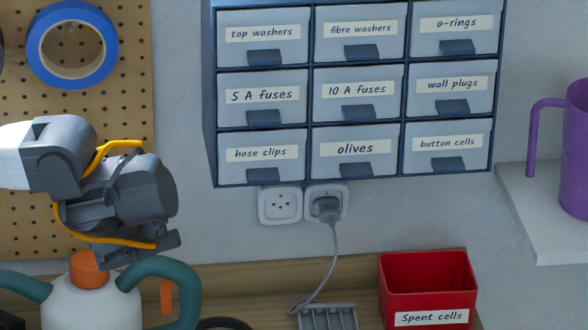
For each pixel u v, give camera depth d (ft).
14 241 7.597
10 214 7.520
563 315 8.357
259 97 6.891
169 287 7.338
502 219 7.999
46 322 7.297
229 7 6.664
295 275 7.937
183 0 7.168
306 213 7.718
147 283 7.843
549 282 8.236
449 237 8.011
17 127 6.067
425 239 7.998
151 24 7.206
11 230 7.565
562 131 7.785
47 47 7.114
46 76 6.963
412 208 7.894
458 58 6.931
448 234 8.001
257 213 7.720
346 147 7.075
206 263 7.895
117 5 7.058
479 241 8.048
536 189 7.625
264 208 7.674
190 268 7.299
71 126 6.016
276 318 7.808
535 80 7.620
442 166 7.116
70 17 6.852
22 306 7.813
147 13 7.096
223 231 7.814
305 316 7.738
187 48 7.290
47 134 5.975
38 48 6.898
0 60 6.859
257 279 7.919
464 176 7.840
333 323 7.697
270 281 7.935
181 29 7.238
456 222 7.971
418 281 7.873
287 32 6.752
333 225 7.534
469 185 7.871
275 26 6.730
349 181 7.766
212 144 7.014
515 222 8.019
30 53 6.904
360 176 7.064
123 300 7.295
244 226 7.816
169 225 7.755
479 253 8.085
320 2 6.708
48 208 7.531
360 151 7.095
